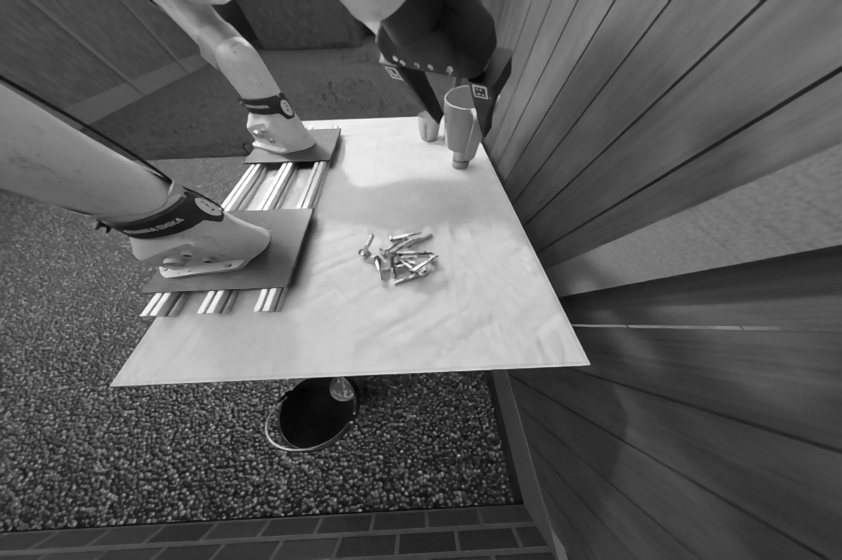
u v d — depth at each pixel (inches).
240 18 210.17
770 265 7.01
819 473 6.42
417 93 8.95
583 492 16.65
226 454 31.22
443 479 29.24
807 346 6.45
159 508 28.17
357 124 29.03
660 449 10.82
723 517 8.65
